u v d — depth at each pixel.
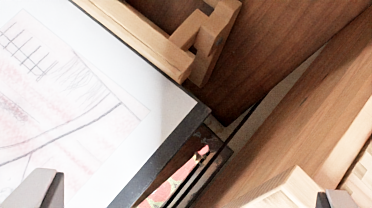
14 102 0.651
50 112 0.651
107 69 0.678
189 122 0.666
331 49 0.903
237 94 0.813
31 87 0.659
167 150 0.650
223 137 0.889
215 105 0.861
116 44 0.692
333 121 0.516
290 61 0.711
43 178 0.142
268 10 0.681
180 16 0.782
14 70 0.665
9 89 0.656
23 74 0.664
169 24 0.807
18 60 0.670
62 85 0.665
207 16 0.715
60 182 0.143
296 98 0.807
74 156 0.636
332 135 0.480
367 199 0.438
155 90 0.676
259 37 0.717
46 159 0.631
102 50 0.687
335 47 0.883
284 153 0.584
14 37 0.680
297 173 0.405
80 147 0.640
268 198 0.416
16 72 0.664
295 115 0.705
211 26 0.698
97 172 0.632
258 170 0.628
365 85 0.522
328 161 0.441
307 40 0.673
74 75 0.671
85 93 0.664
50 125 0.646
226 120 0.868
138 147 0.648
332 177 0.437
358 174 0.443
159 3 0.792
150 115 0.663
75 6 0.704
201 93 0.863
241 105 0.824
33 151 0.633
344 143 0.452
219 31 0.696
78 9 0.703
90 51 0.684
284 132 0.677
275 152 0.627
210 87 0.841
